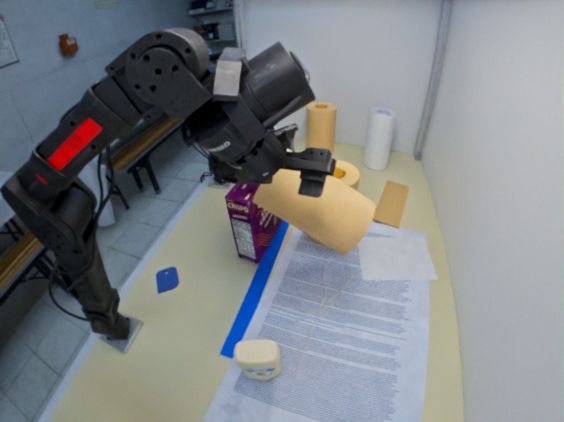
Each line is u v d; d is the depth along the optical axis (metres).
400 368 0.433
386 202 0.816
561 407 0.158
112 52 2.464
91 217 0.302
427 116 0.927
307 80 0.199
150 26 2.906
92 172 1.519
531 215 0.307
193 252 0.695
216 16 3.775
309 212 0.436
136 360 0.457
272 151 0.268
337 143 1.152
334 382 0.428
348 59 0.899
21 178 0.201
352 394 0.406
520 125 0.345
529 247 0.302
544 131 0.279
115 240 1.724
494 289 0.379
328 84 0.990
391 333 0.494
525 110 0.327
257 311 0.557
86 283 0.331
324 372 0.445
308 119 0.985
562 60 0.222
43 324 1.156
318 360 0.465
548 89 0.261
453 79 0.672
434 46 0.760
